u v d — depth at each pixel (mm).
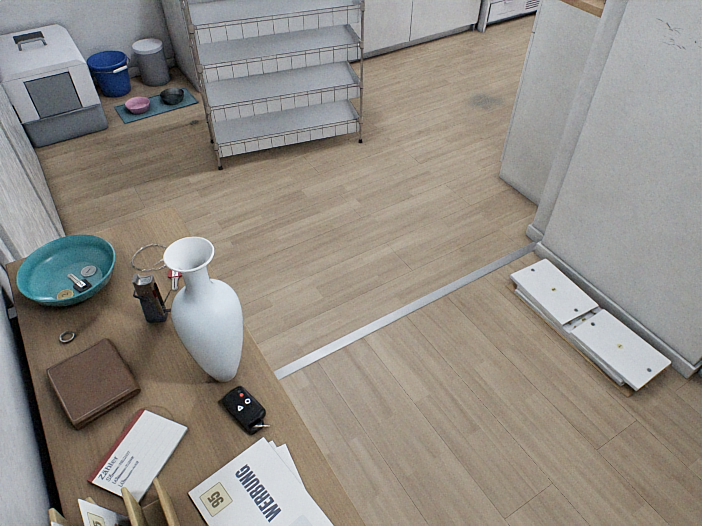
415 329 1962
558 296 2009
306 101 2555
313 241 2287
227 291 655
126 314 837
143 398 735
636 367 1791
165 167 2655
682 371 1822
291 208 2439
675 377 1824
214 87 2562
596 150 1797
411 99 3137
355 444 1651
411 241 2290
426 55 3545
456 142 2823
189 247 612
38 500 628
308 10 2372
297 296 2070
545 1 2012
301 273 2156
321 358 1872
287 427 706
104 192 2514
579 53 1972
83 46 3068
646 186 1687
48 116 2891
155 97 3133
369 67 3420
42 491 656
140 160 2695
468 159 2715
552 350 1900
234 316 651
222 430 702
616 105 1669
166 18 3183
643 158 1659
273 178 2596
